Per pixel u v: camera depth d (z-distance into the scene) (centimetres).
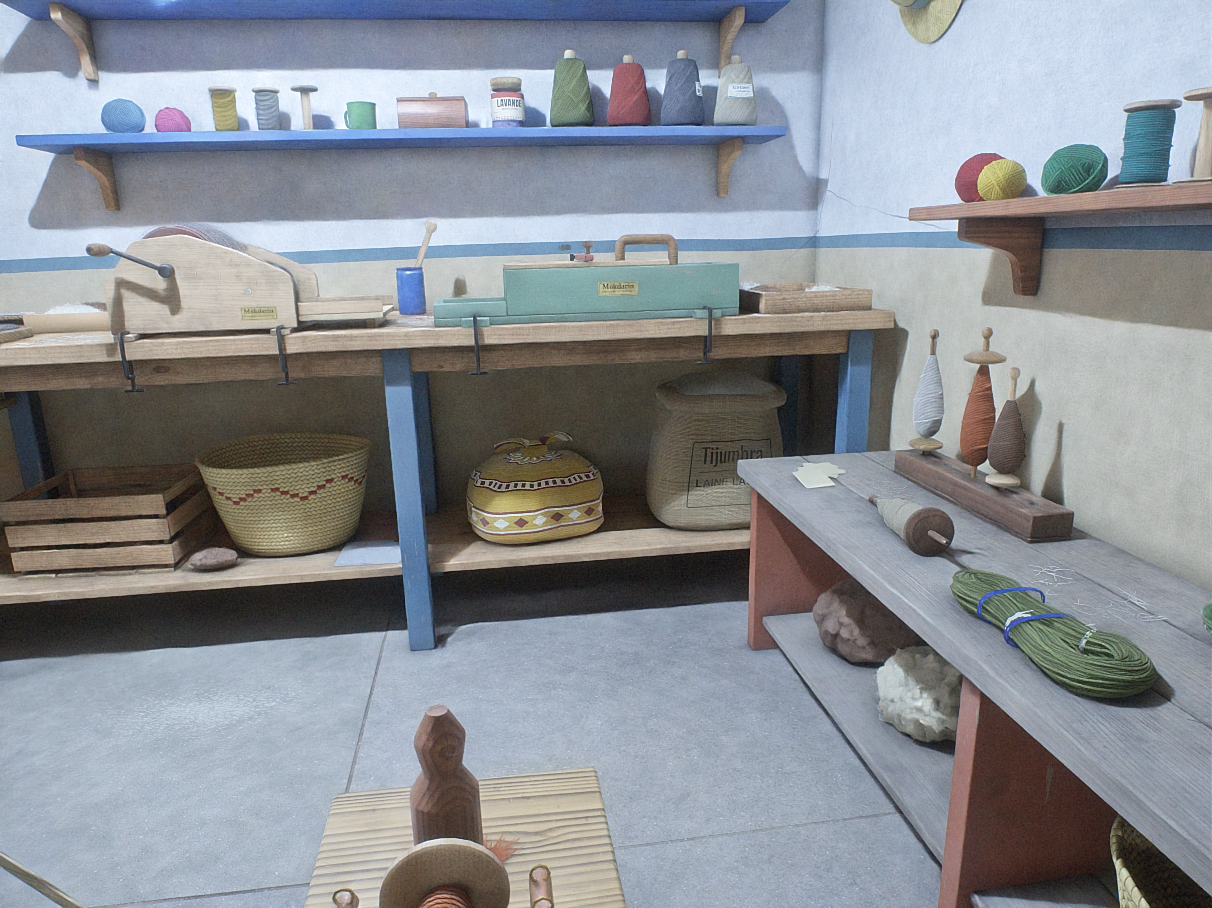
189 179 214.0
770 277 242.8
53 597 187.3
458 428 241.0
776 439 214.7
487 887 41.9
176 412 228.6
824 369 241.7
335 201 220.6
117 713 172.6
